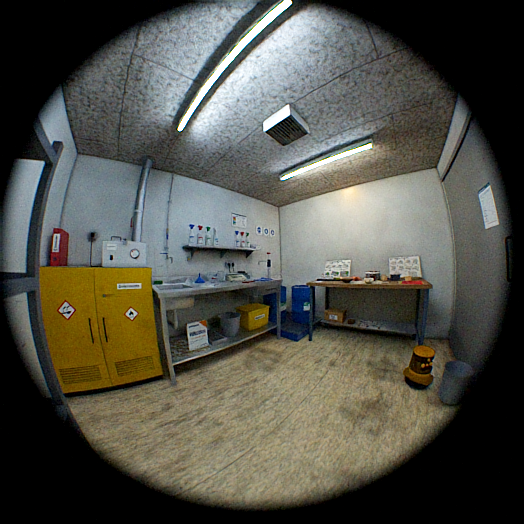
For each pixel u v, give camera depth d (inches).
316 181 86.02
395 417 21.92
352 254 88.13
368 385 37.52
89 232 45.36
